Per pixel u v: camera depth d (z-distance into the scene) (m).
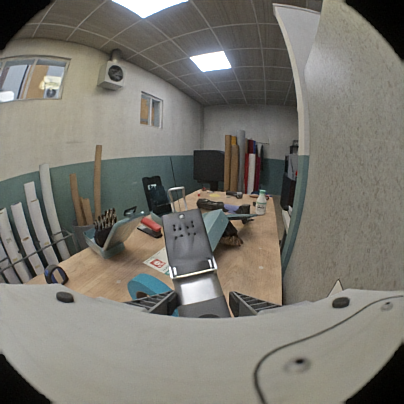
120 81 1.580
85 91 1.305
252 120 4.302
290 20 0.202
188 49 1.606
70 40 0.638
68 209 1.475
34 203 0.821
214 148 5.063
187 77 2.628
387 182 0.068
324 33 0.078
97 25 0.623
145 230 0.649
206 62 2.002
